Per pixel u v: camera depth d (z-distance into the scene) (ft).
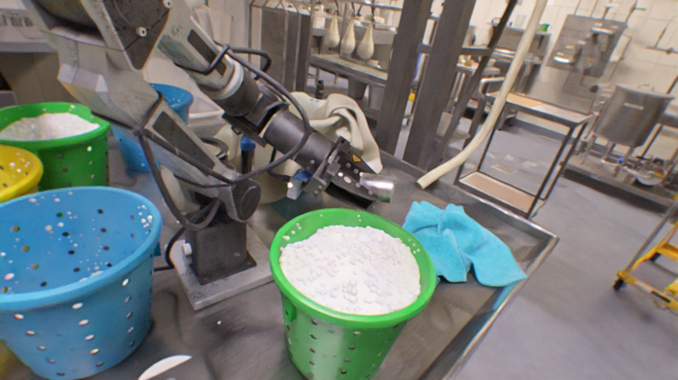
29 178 1.415
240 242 1.732
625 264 7.532
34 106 2.058
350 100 2.900
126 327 1.274
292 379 1.389
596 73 13.121
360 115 2.655
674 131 12.502
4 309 0.936
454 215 2.286
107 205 1.448
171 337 1.470
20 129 1.820
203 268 1.675
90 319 1.118
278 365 1.431
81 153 1.863
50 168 1.796
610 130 10.310
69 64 0.907
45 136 1.811
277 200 2.405
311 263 1.238
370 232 1.462
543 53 14.605
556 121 6.779
